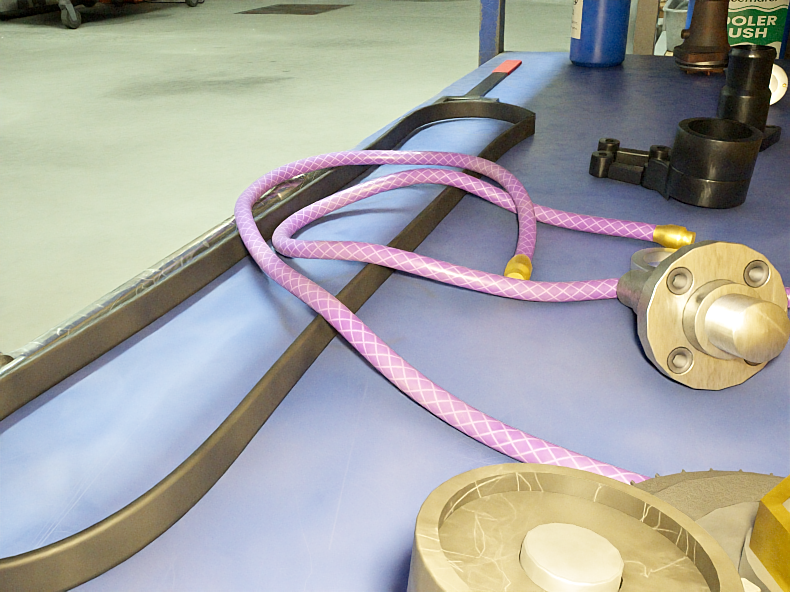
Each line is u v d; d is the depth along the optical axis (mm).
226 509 336
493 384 420
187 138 1715
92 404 414
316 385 424
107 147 1664
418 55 2654
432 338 468
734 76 803
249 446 376
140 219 1250
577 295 499
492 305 505
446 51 2715
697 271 391
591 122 936
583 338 463
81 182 1441
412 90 2120
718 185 628
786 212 643
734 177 625
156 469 363
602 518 186
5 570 280
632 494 188
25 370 408
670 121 930
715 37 1157
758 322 358
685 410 393
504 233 618
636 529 183
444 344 461
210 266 542
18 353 429
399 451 370
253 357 453
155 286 491
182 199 1335
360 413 399
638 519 187
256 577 301
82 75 2486
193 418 399
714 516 252
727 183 627
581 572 159
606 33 1233
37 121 1909
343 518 329
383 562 306
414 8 4028
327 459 366
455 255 581
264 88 2205
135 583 300
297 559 309
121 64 2662
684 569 170
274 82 2283
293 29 3389
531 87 1135
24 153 1639
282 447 375
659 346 395
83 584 300
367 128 1750
